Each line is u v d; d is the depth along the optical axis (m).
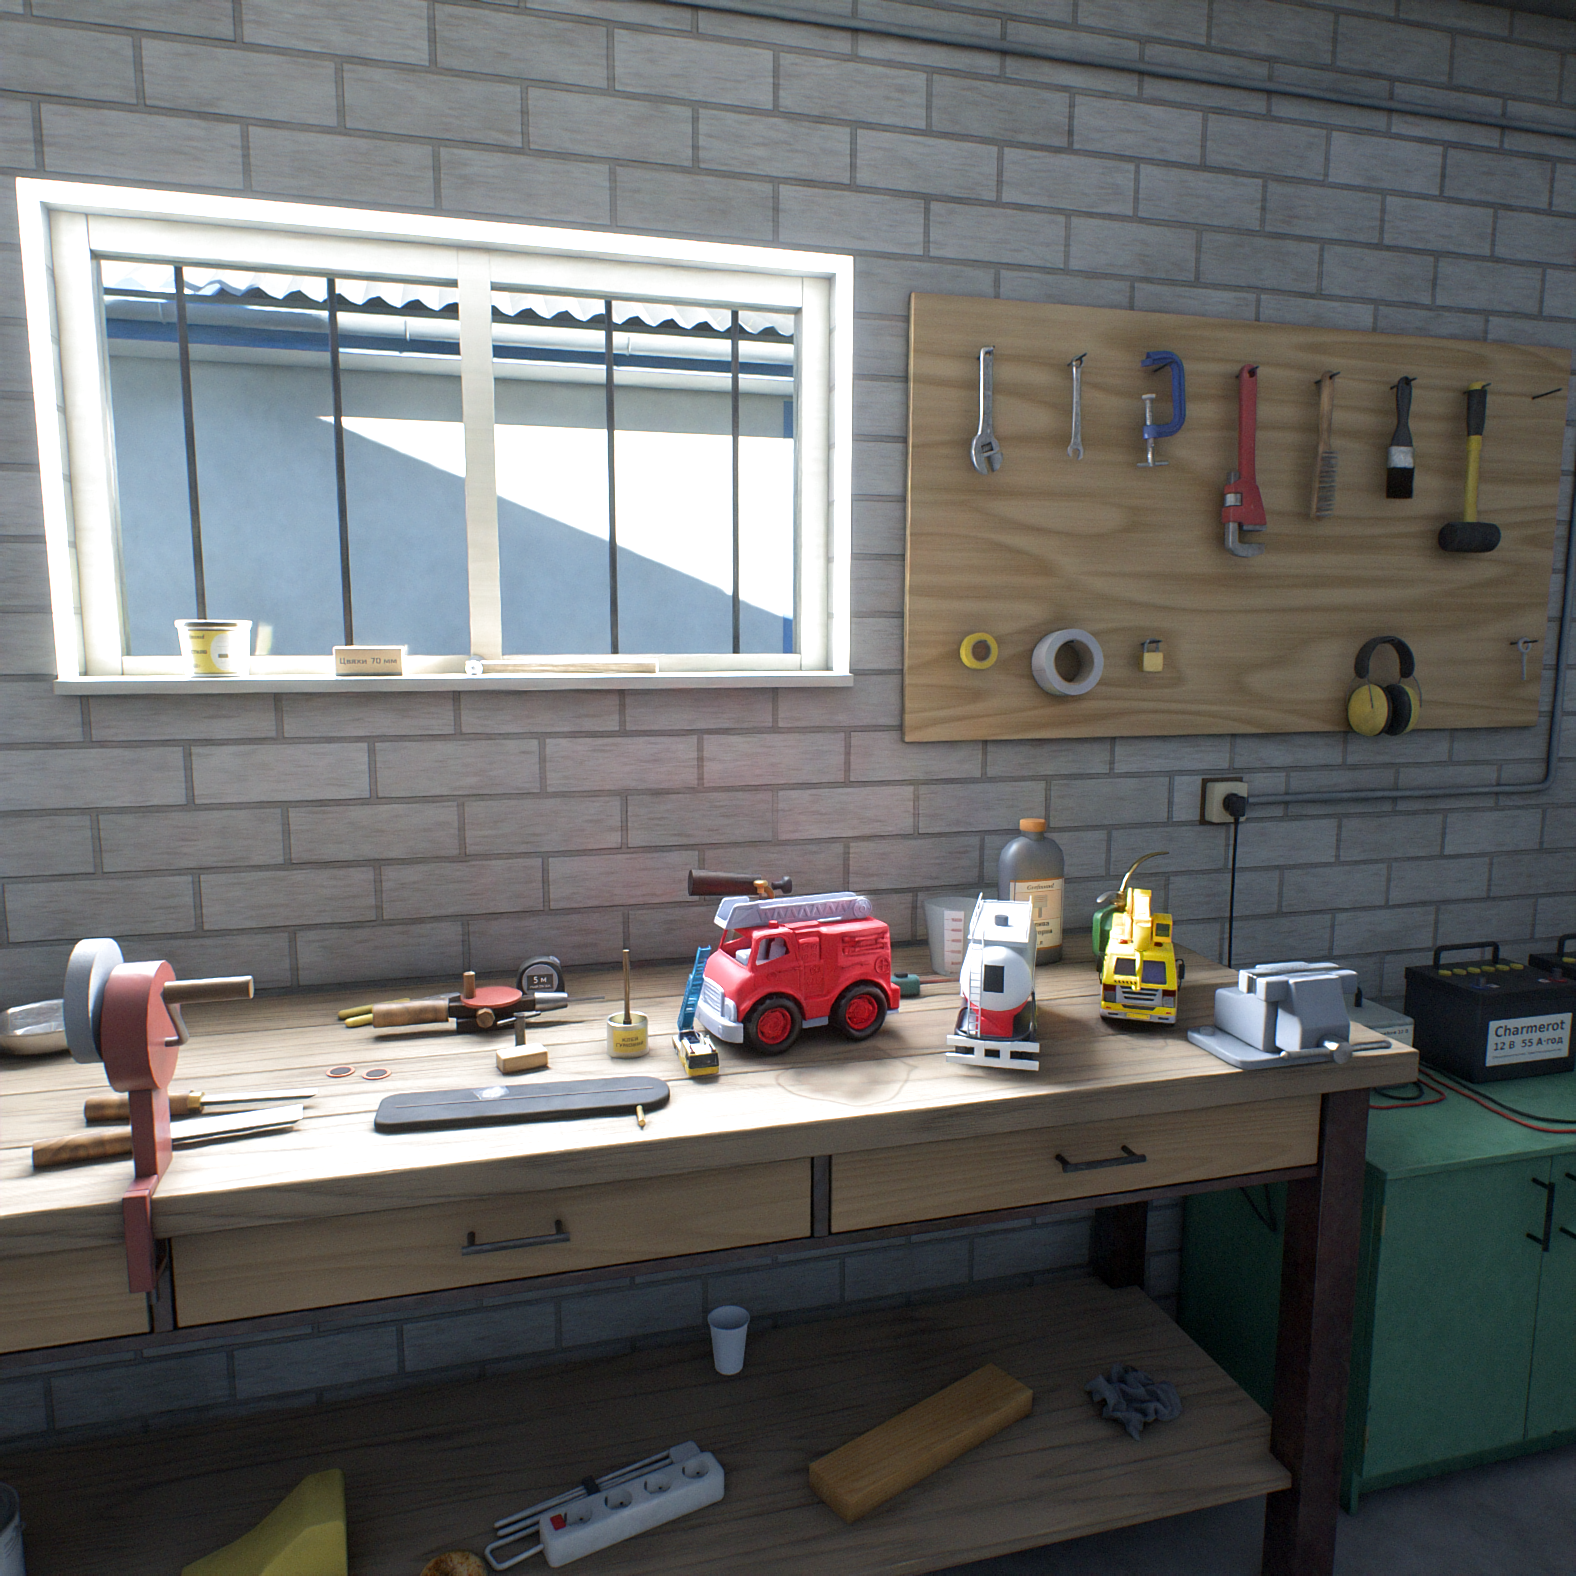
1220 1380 1.877
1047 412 1.979
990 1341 1.978
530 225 1.734
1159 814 2.169
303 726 1.743
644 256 1.870
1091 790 2.123
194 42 1.586
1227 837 2.217
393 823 1.797
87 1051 1.111
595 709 1.858
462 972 1.857
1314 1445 1.645
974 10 1.870
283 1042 1.567
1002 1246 2.205
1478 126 2.154
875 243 1.878
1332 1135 1.578
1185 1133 1.523
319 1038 1.583
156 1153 1.161
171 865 1.720
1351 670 2.220
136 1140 1.154
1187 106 1.992
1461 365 2.194
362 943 1.809
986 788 2.065
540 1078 1.444
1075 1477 1.661
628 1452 1.709
